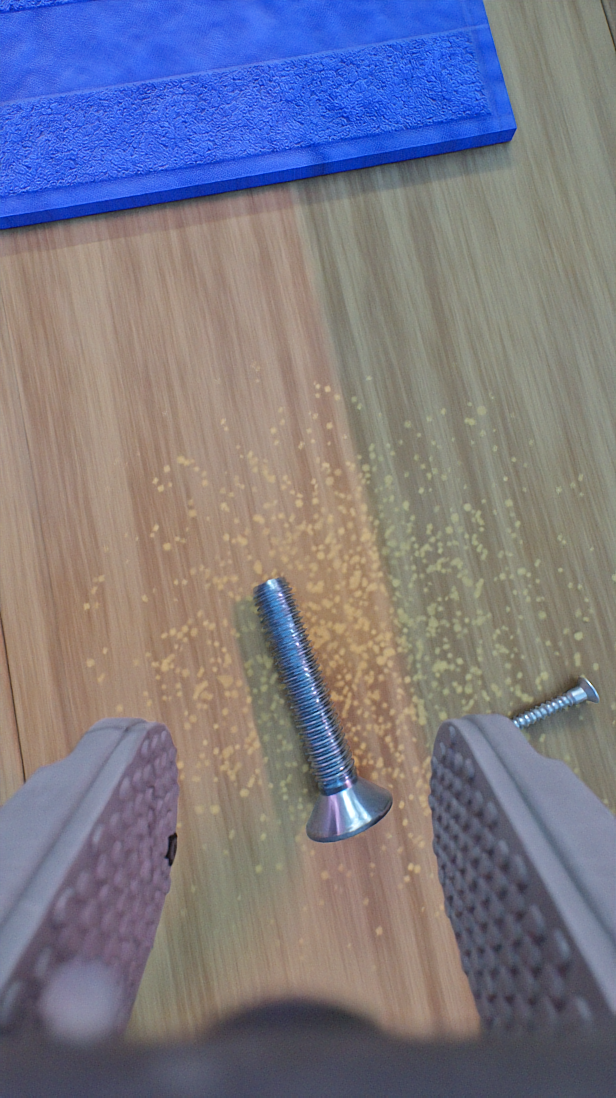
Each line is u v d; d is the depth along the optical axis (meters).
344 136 0.145
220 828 0.128
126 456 0.138
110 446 0.138
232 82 0.146
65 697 0.130
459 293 0.146
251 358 0.142
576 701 0.129
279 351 0.143
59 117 0.143
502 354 0.145
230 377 0.141
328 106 0.146
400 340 0.144
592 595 0.137
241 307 0.144
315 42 0.149
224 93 0.146
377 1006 0.124
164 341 0.142
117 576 0.134
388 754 0.131
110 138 0.143
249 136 0.144
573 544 0.139
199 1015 0.123
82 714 0.130
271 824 0.128
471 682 0.134
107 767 0.065
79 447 0.138
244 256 0.146
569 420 0.143
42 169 0.141
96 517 0.136
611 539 0.139
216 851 0.127
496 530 0.139
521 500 0.140
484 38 0.150
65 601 0.133
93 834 0.056
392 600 0.135
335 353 0.143
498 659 0.135
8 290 0.142
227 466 0.138
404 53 0.149
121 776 0.064
